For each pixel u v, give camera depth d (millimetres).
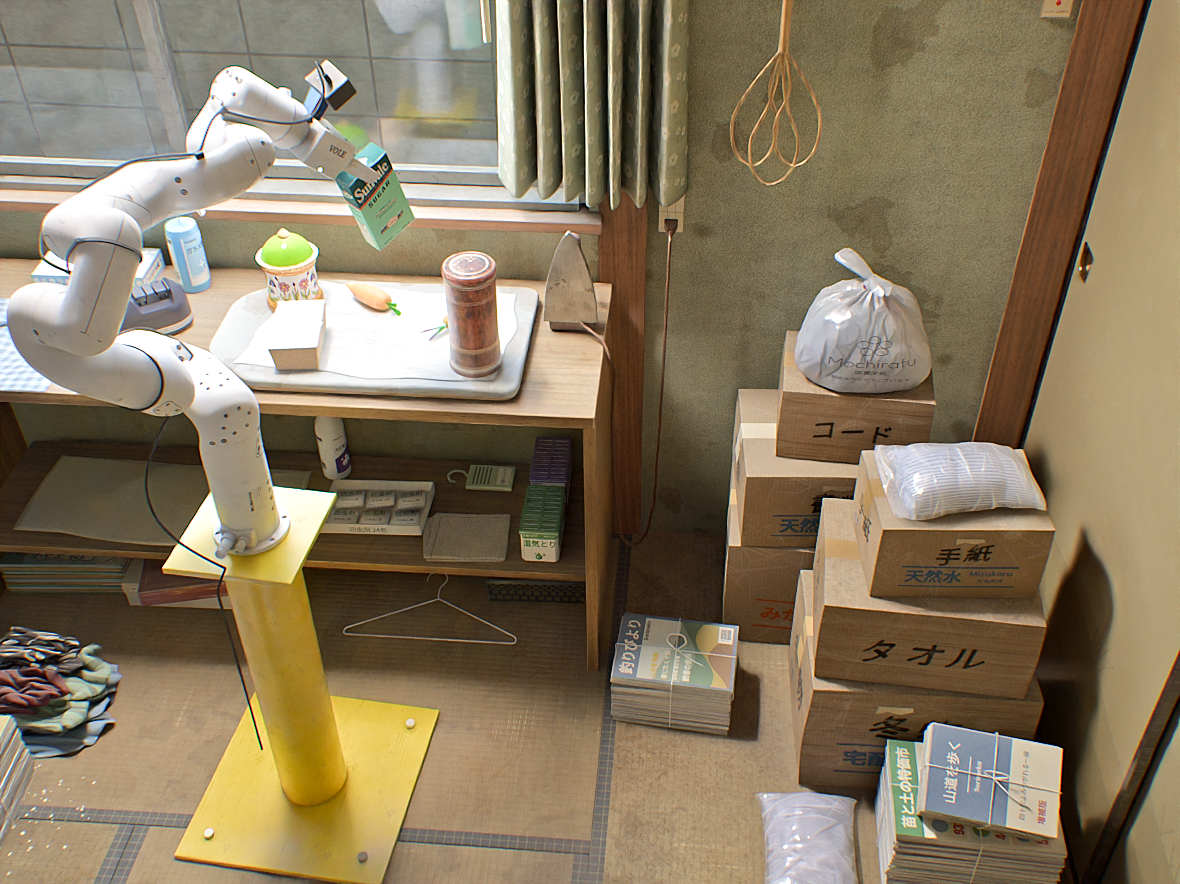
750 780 2495
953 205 2429
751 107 2337
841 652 2263
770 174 2420
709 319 2647
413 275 2644
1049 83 2261
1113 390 2211
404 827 2422
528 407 2262
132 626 2843
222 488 1943
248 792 2477
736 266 2558
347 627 2826
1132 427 2111
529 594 2863
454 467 2928
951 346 2637
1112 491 2192
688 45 2247
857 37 2237
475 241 2577
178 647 2791
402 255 2615
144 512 2813
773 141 2308
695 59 2288
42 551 2745
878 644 2234
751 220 2488
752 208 2471
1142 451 2062
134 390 1735
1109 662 2173
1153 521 2002
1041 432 2632
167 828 2432
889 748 2314
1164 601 1945
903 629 2202
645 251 2541
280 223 2593
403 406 2269
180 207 1729
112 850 2397
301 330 2305
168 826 2437
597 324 2472
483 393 2257
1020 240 2464
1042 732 2540
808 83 2298
